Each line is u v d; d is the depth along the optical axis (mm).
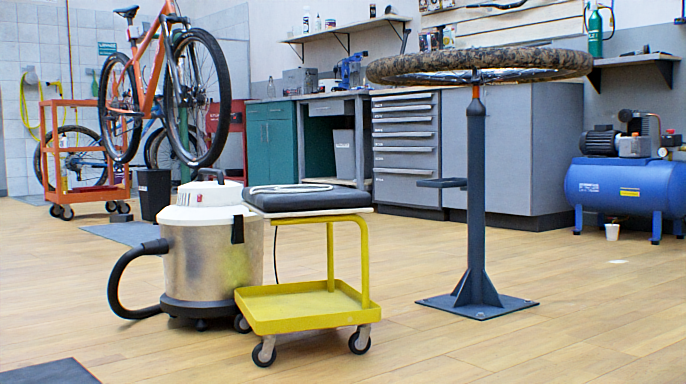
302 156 5385
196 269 1947
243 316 1941
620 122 3773
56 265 3069
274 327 1635
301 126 5360
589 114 3924
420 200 4374
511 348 1777
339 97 4917
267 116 5681
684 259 2912
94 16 7236
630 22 3683
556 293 2359
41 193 7010
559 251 3161
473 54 1811
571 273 2678
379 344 1833
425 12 4854
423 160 4325
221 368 1670
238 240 1954
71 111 7148
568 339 1843
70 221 4679
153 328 2030
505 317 2071
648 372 1584
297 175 5450
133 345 1868
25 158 6892
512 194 3774
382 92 4578
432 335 1904
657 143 3613
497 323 2009
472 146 2164
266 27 6705
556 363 1657
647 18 3606
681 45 3473
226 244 1951
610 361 1663
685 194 3223
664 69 3463
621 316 2056
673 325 1952
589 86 3910
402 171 4443
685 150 3238
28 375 1635
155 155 6777
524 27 4221
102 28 7297
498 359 1694
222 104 3089
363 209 1693
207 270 1947
